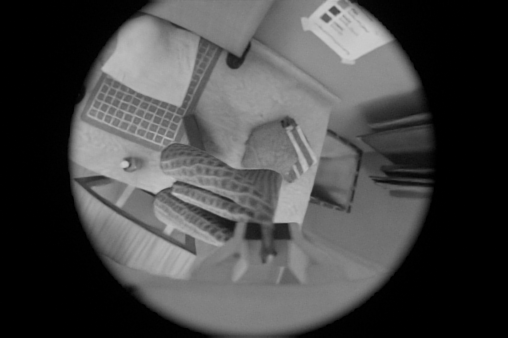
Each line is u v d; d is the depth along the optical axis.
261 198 0.098
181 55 0.485
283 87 0.632
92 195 0.372
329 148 1.191
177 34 0.481
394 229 0.793
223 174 0.116
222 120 0.531
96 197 0.380
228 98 0.543
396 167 0.598
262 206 0.092
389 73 0.481
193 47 0.501
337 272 0.054
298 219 0.626
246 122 0.563
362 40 0.416
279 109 0.619
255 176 0.213
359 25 0.375
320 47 0.501
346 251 1.088
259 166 0.548
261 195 0.102
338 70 0.564
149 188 0.438
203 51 0.514
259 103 0.587
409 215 0.746
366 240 0.914
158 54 0.434
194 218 0.143
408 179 0.531
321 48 0.503
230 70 0.551
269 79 0.609
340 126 0.938
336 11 0.366
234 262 0.071
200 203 0.137
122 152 0.416
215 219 0.143
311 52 0.533
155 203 0.190
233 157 0.538
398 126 0.533
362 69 0.517
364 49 0.441
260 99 0.589
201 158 0.135
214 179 0.118
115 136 0.410
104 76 0.396
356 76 0.557
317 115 0.693
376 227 0.893
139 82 0.435
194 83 0.499
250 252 0.079
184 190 0.151
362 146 1.078
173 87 0.473
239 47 0.218
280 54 0.589
